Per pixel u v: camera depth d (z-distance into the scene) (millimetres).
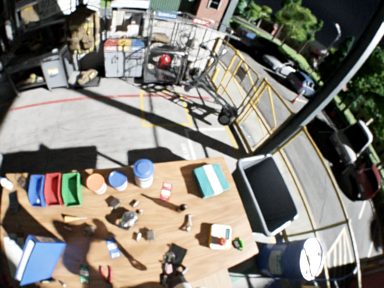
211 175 1007
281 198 1483
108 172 869
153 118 2357
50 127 1686
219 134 2577
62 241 532
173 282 401
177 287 375
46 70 1646
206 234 831
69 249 535
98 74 2612
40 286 306
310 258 976
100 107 2175
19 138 1375
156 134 2200
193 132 2430
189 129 2441
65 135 1719
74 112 1968
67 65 2003
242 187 1402
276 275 1165
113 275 548
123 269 586
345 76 887
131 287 538
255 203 1210
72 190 722
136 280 571
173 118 2479
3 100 1484
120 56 2282
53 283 367
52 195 651
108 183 832
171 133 2290
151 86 2814
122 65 2454
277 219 1449
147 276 602
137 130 2141
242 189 1404
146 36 2529
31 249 286
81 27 1456
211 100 3091
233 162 2321
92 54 2421
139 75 2774
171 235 776
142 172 740
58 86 2021
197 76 2477
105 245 630
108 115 2136
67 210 651
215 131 2590
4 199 456
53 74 1782
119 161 1798
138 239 697
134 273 592
